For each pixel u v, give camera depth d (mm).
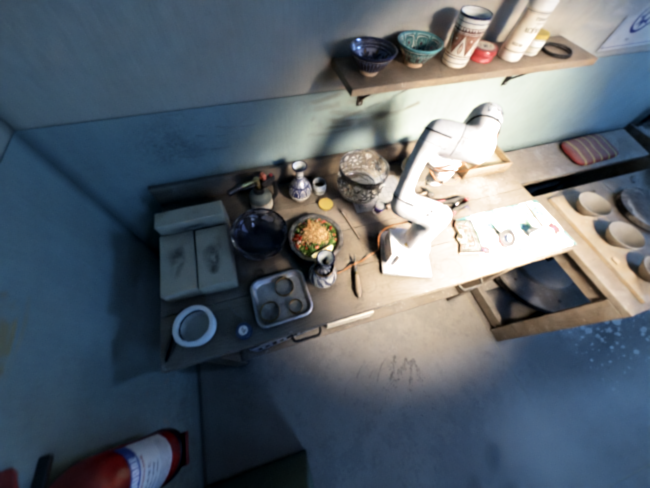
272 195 1019
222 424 1341
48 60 565
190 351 748
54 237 705
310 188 1001
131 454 595
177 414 1129
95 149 760
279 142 932
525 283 1655
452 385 1482
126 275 996
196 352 748
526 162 1388
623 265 1046
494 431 1379
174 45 607
